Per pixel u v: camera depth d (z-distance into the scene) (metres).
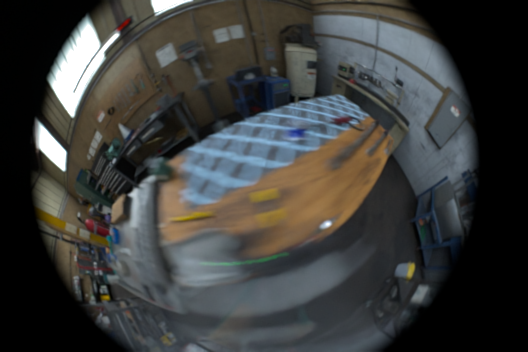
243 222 0.273
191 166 0.409
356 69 0.927
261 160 0.368
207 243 0.240
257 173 0.345
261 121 0.482
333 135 0.377
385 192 0.772
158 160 0.347
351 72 0.914
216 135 0.478
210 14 0.426
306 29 0.611
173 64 0.916
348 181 0.271
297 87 1.707
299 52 1.082
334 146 0.350
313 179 0.303
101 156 0.639
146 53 0.449
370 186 0.237
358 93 1.256
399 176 0.745
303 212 0.260
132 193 0.403
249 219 0.275
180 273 0.171
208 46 0.952
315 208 0.258
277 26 0.882
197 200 0.325
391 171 0.863
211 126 2.063
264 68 1.648
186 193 0.346
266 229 0.125
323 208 0.252
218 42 0.955
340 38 0.643
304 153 0.355
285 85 1.562
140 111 1.107
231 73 1.528
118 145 0.889
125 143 1.047
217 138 0.469
